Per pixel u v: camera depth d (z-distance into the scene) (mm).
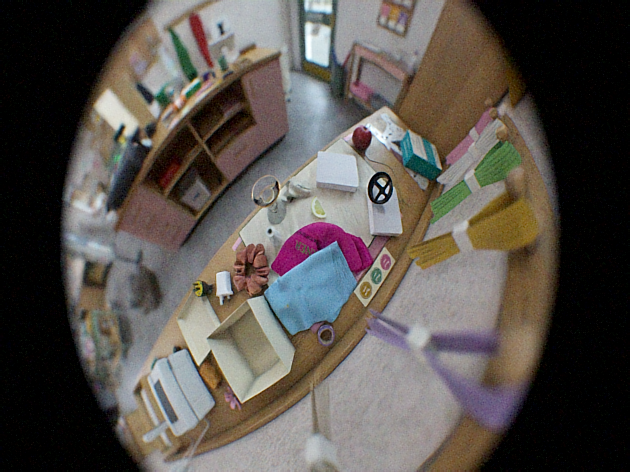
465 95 200
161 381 149
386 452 54
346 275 342
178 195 1067
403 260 315
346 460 69
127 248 1307
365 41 983
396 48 800
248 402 265
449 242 120
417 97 385
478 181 107
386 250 359
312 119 1682
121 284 1130
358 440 84
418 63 741
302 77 2039
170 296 1156
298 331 316
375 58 947
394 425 73
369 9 623
